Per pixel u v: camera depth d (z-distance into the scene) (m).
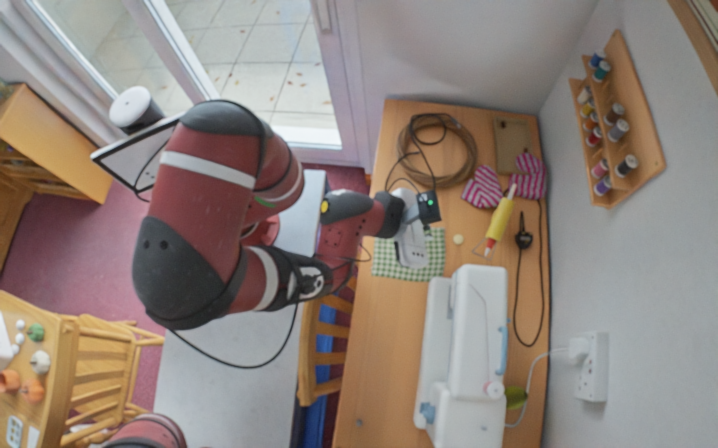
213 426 0.825
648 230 0.520
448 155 1.074
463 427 0.545
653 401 0.418
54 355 0.730
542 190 0.990
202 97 1.501
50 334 0.899
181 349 0.915
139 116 0.491
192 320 0.312
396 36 0.950
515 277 0.913
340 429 0.789
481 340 0.596
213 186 0.303
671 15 0.437
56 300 1.704
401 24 0.906
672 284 0.437
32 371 0.846
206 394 0.862
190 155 0.295
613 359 0.561
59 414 0.707
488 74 1.027
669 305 0.436
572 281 0.798
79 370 1.131
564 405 0.705
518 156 1.033
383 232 0.750
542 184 0.986
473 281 0.640
